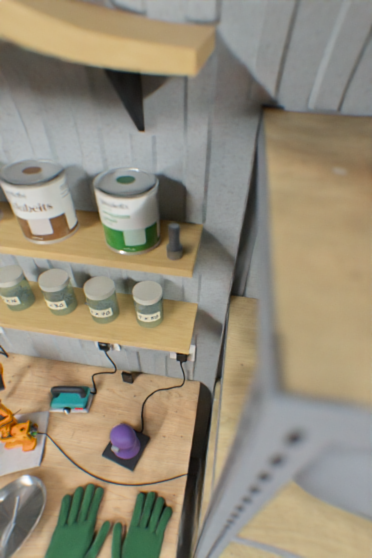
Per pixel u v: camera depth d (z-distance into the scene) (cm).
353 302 17.6
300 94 46.5
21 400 103.5
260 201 31.5
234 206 61.4
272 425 14.7
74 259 56.0
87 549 76.8
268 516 44.8
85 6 40.5
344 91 45.4
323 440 15.2
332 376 14.0
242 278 73.7
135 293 69.9
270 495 24.1
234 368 62.5
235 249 68.7
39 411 101.2
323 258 20.5
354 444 15.6
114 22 36.4
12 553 78.0
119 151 56.7
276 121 42.8
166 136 53.6
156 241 57.8
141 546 76.5
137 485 86.9
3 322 74.9
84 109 51.8
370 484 38.9
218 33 43.4
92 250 56.7
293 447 16.4
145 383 110.4
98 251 56.6
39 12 30.5
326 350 15.1
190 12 42.1
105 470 89.6
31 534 80.3
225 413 55.8
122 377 108.2
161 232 62.0
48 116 54.0
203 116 50.0
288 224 23.3
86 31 29.8
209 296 80.4
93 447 94.1
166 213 64.5
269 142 36.3
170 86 48.2
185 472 90.3
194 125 51.2
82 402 100.2
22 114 54.0
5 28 31.1
